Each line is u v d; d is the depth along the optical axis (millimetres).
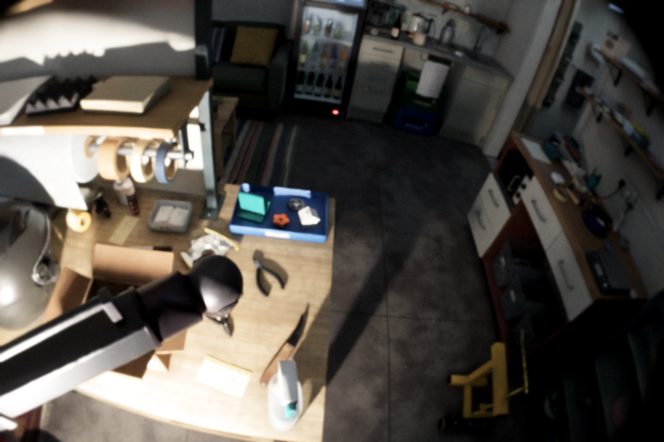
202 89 631
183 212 910
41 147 595
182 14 563
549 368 1624
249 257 861
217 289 381
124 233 853
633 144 1034
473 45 2884
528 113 2679
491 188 2000
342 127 3062
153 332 335
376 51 2616
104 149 653
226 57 2962
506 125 2875
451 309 1879
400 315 1821
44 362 269
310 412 618
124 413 1238
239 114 3021
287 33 3041
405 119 3159
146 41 605
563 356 1431
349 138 2947
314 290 821
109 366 328
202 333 704
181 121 557
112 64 640
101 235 836
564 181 1495
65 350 287
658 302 740
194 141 810
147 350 360
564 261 1222
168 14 561
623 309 1052
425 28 2845
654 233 1039
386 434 1360
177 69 662
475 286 2013
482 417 1281
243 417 592
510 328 1693
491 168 3008
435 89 2714
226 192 1009
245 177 2417
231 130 2510
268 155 2625
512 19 2459
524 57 2331
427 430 1378
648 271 1056
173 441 1206
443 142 3172
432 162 2887
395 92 3448
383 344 1691
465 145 3218
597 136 1528
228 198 993
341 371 1568
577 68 2642
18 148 592
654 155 1034
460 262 2136
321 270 863
